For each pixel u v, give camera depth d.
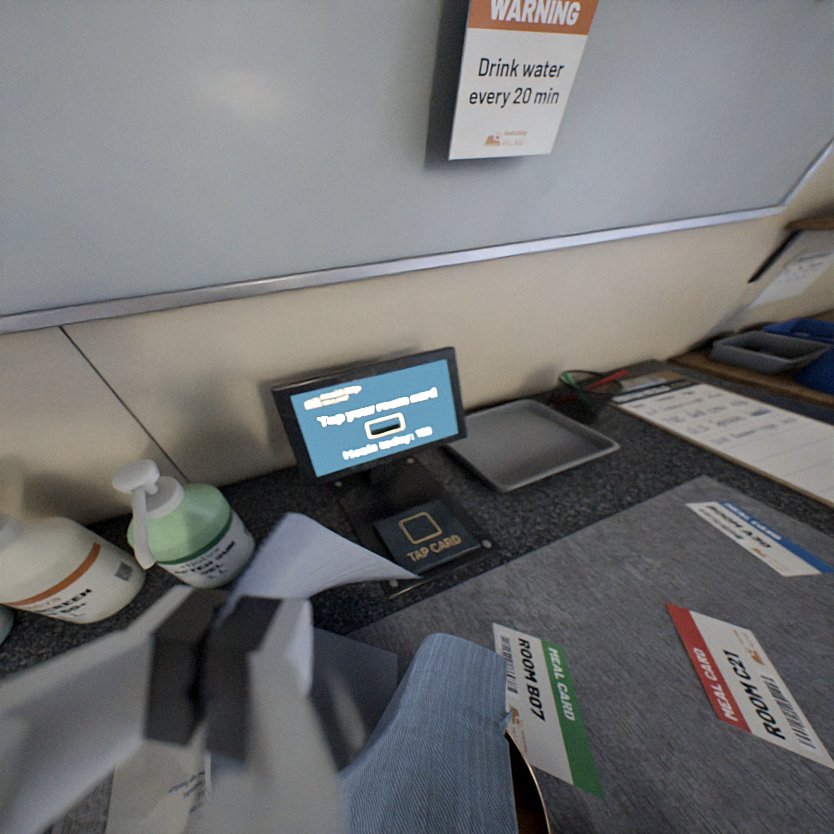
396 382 0.334
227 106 0.190
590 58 0.240
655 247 0.433
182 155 0.198
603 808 0.190
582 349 0.550
